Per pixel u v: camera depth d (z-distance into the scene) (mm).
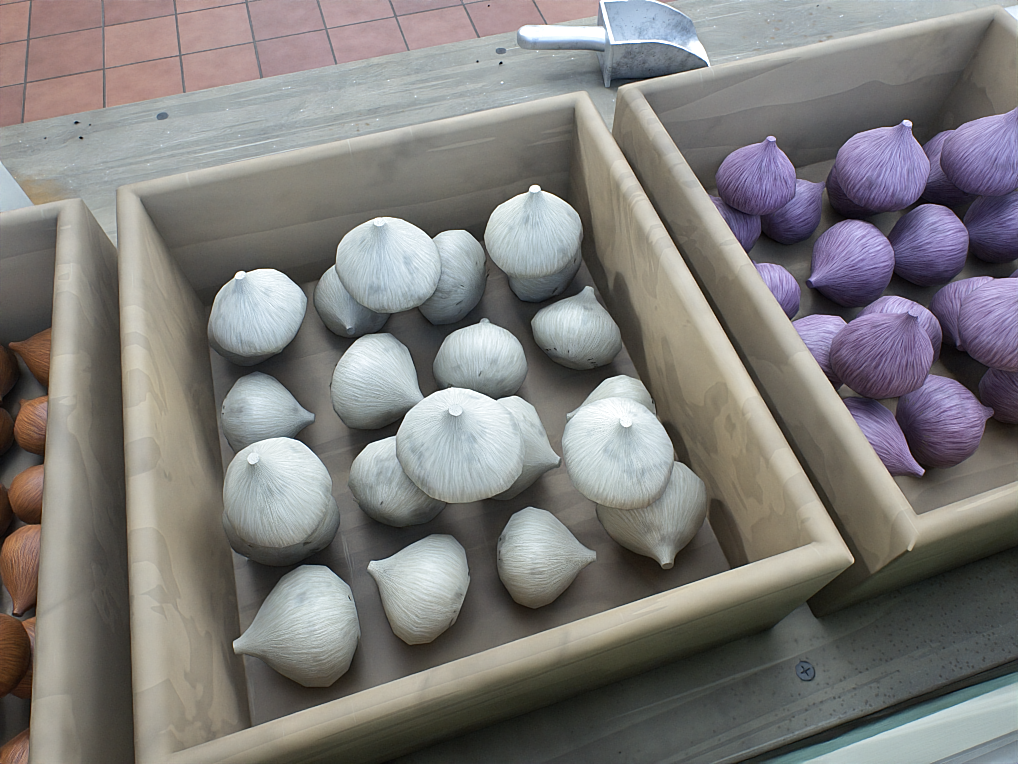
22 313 426
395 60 622
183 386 376
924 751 104
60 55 1992
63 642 267
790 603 320
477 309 466
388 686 258
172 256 423
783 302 423
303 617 314
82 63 1973
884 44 460
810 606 376
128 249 364
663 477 323
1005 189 432
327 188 420
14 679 302
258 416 375
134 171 551
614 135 460
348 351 382
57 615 270
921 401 383
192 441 366
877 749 144
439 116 584
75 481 303
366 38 2031
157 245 398
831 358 372
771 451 306
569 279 449
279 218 427
